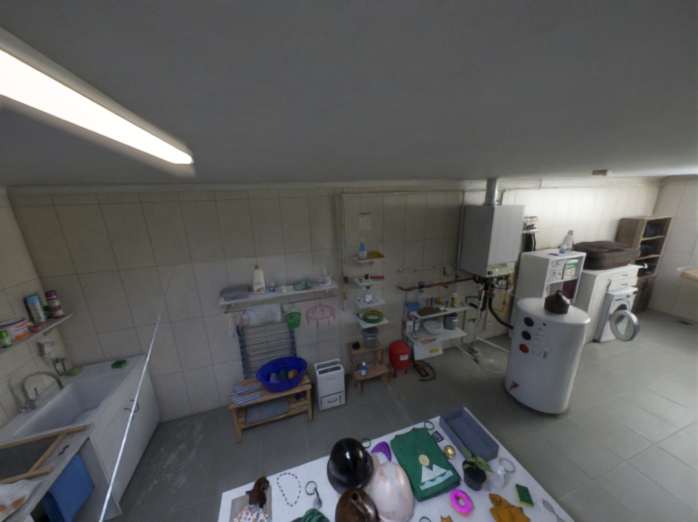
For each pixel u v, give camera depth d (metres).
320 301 2.870
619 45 0.305
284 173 1.662
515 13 0.244
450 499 1.235
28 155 0.815
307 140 0.745
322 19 0.243
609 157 1.421
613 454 2.160
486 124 0.639
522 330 2.563
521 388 2.642
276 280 2.647
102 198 2.027
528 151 1.101
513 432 2.389
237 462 2.204
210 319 2.530
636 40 0.296
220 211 2.320
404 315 3.308
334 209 2.658
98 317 2.220
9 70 0.241
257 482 1.325
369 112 0.516
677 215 4.269
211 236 2.348
